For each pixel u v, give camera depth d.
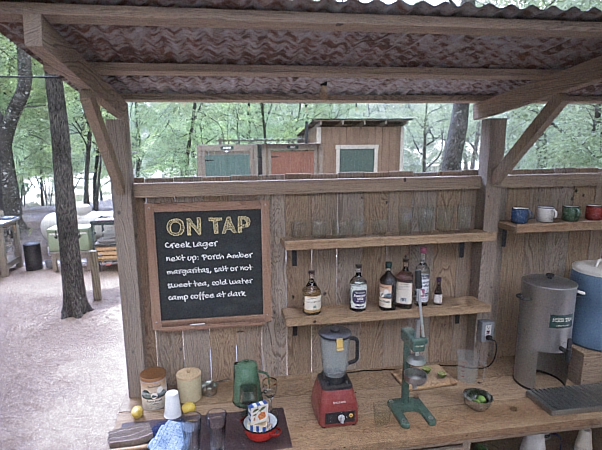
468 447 2.021
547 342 2.214
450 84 2.187
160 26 1.375
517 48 1.681
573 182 2.480
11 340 5.036
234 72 1.726
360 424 2.036
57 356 4.645
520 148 2.110
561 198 2.530
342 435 1.962
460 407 2.158
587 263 2.389
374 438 1.940
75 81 1.481
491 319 2.609
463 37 1.548
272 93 2.231
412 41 1.540
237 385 2.175
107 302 6.210
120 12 1.181
